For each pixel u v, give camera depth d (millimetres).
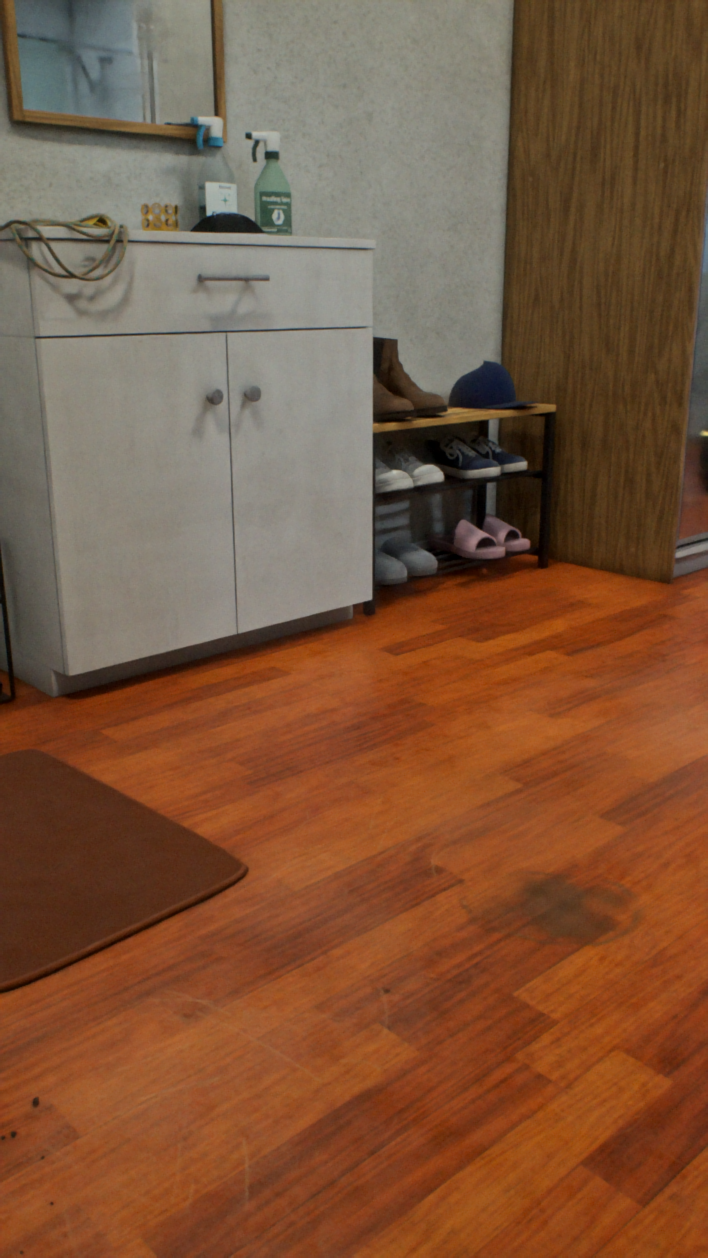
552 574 2990
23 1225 901
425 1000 1185
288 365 2211
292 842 1530
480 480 2825
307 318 2217
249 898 1388
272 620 2331
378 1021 1151
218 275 2007
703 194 2592
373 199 2699
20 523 2044
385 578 2644
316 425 2296
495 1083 1059
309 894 1397
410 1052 1104
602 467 2962
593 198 2814
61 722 1969
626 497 2924
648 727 1928
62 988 1210
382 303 2794
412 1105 1031
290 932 1313
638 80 2655
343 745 1860
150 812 1604
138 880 1416
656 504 2859
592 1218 904
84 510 1969
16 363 1923
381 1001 1184
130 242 1915
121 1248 878
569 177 2855
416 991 1200
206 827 1575
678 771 1750
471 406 2844
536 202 2948
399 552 2766
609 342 2866
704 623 2536
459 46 2780
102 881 1414
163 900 1368
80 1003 1184
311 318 2224
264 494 2242
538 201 2942
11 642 2189
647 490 2871
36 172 2114
